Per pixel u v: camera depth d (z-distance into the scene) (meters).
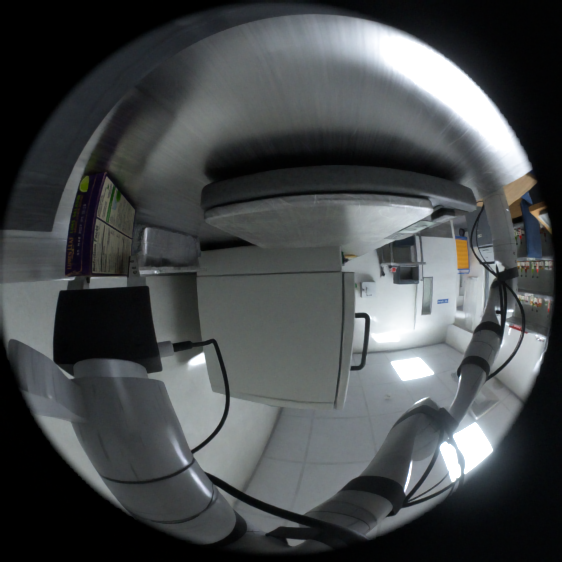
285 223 0.140
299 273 0.347
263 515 0.296
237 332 0.387
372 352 2.712
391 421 1.065
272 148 0.087
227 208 0.111
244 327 0.382
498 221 0.150
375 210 0.101
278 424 1.343
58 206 0.059
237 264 0.381
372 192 0.094
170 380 0.387
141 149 0.062
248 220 0.128
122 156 0.059
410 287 2.508
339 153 0.089
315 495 0.469
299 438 1.129
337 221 0.133
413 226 0.155
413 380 1.594
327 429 1.202
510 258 0.126
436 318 2.218
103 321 0.068
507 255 0.136
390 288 2.618
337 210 0.108
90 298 0.069
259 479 0.663
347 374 0.324
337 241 0.226
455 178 0.073
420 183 0.079
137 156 0.066
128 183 0.090
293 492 0.524
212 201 0.111
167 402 0.067
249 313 0.378
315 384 0.343
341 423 1.249
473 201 0.066
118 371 0.055
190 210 0.176
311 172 0.096
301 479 0.650
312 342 0.343
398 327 2.579
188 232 0.269
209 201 0.111
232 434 0.633
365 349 0.334
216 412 0.561
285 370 0.360
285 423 1.355
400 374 1.828
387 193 0.092
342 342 0.331
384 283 2.647
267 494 0.510
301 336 0.349
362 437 0.989
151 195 0.121
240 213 0.111
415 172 0.080
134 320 0.083
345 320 0.325
